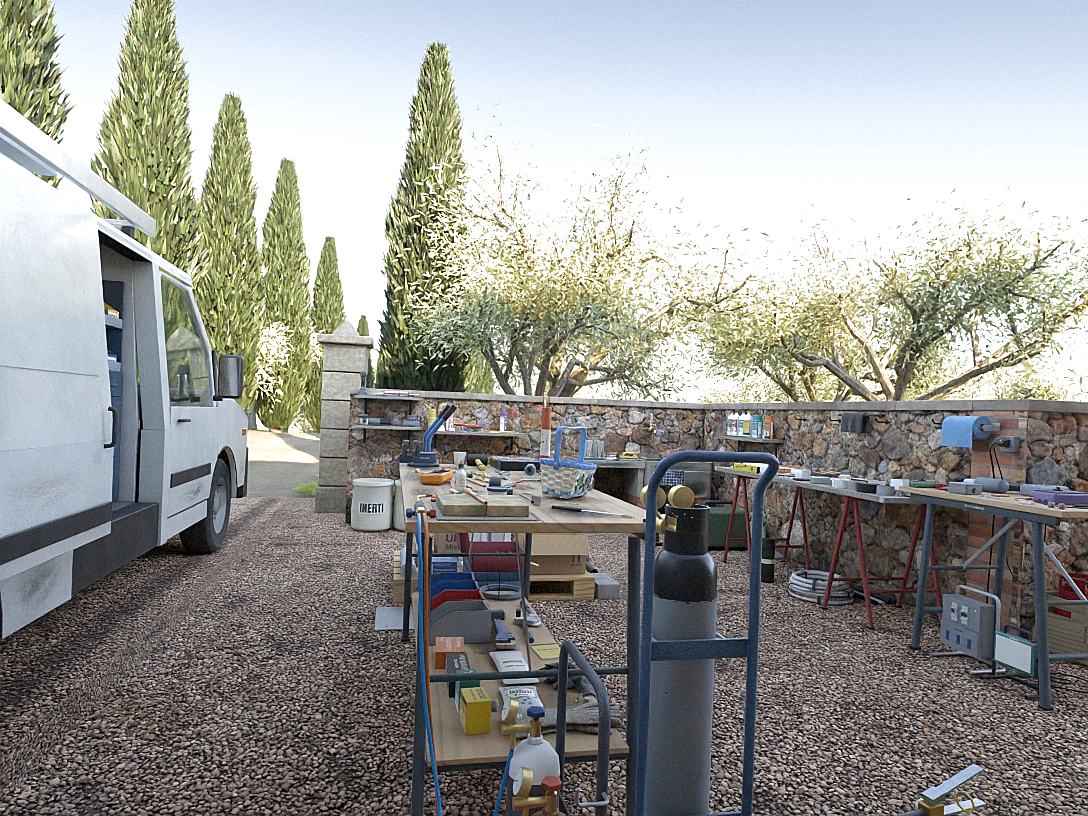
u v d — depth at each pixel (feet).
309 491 27.898
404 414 22.056
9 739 7.330
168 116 46.832
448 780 6.856
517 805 4.351
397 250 32.483
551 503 6.892
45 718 7.885
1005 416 12.285
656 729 4.872
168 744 7.359
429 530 5.476
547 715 6.451
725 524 19.475
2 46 29.043
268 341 70.695
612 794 6.736
